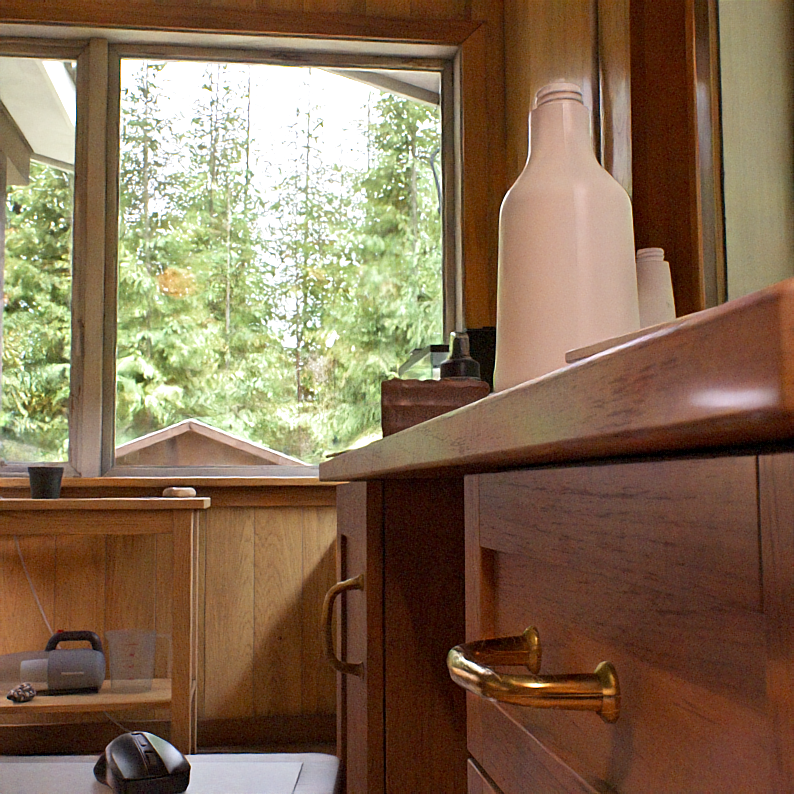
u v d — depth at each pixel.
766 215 1.672
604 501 0.365
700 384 0.229
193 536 2.782
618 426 0.280
